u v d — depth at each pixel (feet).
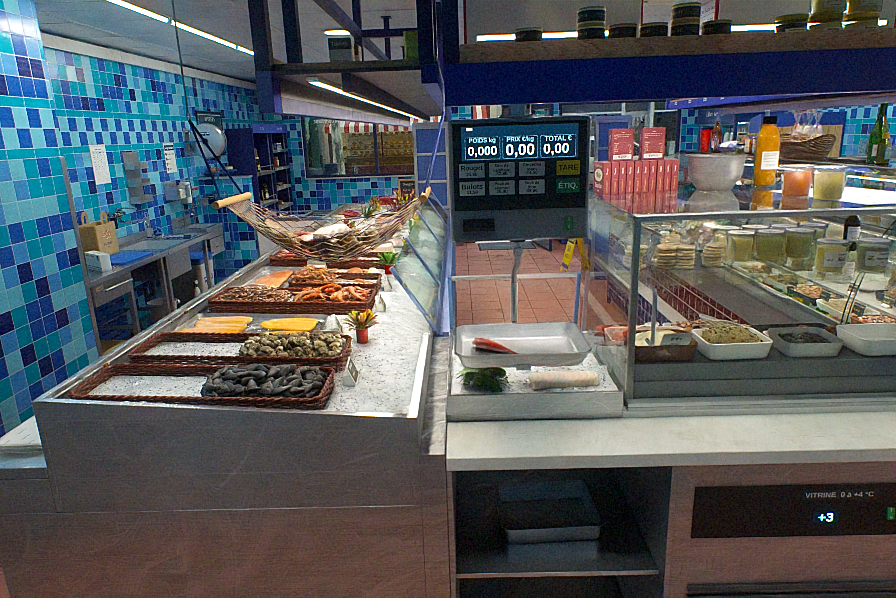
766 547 5.532
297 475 5.297
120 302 16.058
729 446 5.262
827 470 5.321
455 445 5.439
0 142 10.239
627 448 5.288
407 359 6.635
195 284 18.972
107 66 16.824
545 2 7.145
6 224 10.321
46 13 12.324
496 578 7.387
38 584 5.629
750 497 5.378
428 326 8.456
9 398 10.276
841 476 5.334
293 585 5.593
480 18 7.200
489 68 4.869
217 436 5.207
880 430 5.443
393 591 5.594
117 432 5.210
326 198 31.304
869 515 5.409
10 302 10.361
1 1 10.354
